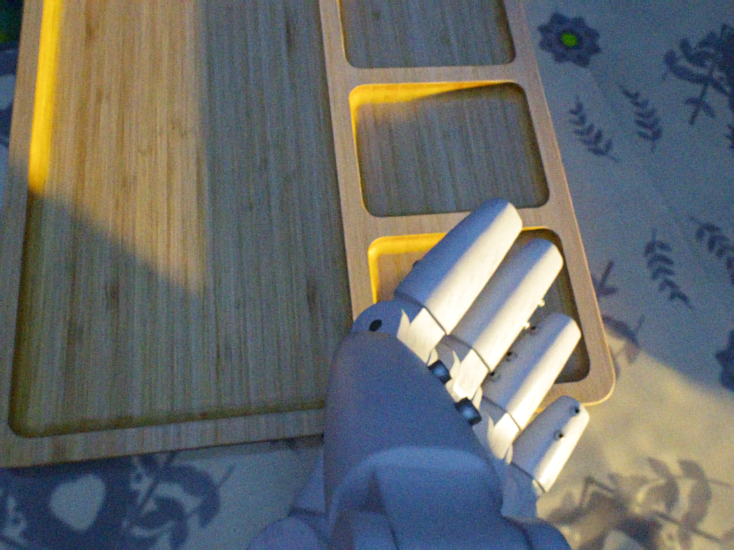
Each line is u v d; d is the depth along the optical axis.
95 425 0.207
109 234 0.232
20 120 0.236
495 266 0.110
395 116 0.264
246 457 0.216
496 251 0.108
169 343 0.220
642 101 0.291
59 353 0.215
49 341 0.216
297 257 0.237
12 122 0.236
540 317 0.238
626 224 0.266
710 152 0.284
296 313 0.229
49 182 0.237
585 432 0.232
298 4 0.281
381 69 0.263
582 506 0.222
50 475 0.208
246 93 0.261
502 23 0.285
